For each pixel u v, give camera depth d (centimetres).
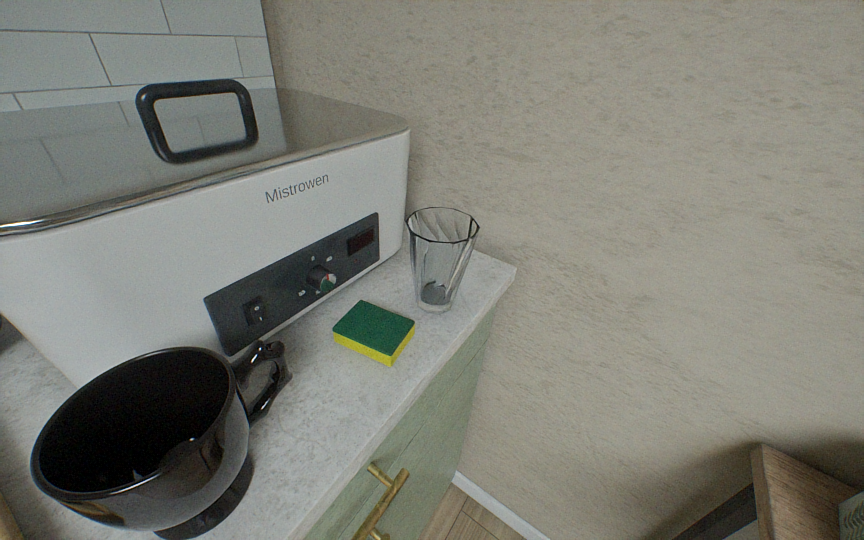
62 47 44.1
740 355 45.8
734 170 37.6
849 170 32.9
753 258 40.2
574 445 71.9
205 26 55.7
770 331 42.6
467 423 91.3
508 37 44.1
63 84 45.4
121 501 17.4
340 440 31.1
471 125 52.4
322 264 39.6
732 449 52.5
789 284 39.4
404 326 40.0
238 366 24.8
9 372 33.8
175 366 24.9
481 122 51.3
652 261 46.7
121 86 50.1
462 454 100.5
